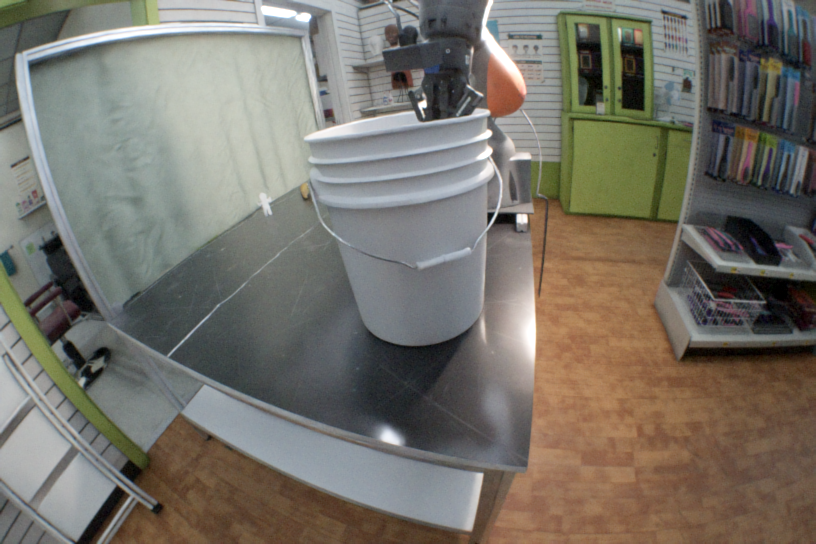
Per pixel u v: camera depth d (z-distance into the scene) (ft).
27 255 6.666
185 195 3.636
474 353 1.690
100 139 2.330
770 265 2.387
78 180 2.186
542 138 8.838
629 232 7.145
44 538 1.216
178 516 2.689
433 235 1.412
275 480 3.273
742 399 2.547
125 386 4.826
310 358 1.842
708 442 2.366
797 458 1.279
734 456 2.003
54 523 1.288
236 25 3.627
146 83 2.714
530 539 2.299
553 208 9.070
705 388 3.008
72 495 1.699
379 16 8.233
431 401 1.466
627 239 6.859
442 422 1.353
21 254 6.382
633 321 4.548
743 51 1.789
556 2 6.309
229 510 2.869
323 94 24.218
